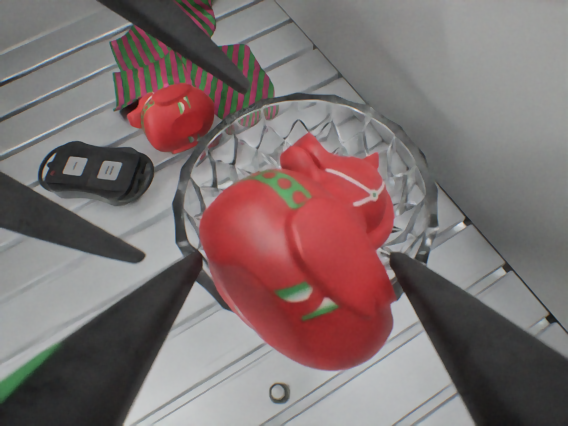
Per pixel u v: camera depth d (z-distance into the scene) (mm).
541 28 258
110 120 514
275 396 331
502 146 340
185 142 461
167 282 129
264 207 135
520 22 269
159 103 430
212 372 385
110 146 504
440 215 439
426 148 440
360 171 174
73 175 458
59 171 461
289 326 142
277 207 134
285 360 386
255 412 369
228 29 569
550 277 367
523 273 399
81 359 86
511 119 318
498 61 301
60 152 472
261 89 518
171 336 412
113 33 583
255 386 378
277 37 559
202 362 389
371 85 475
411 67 394
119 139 503
